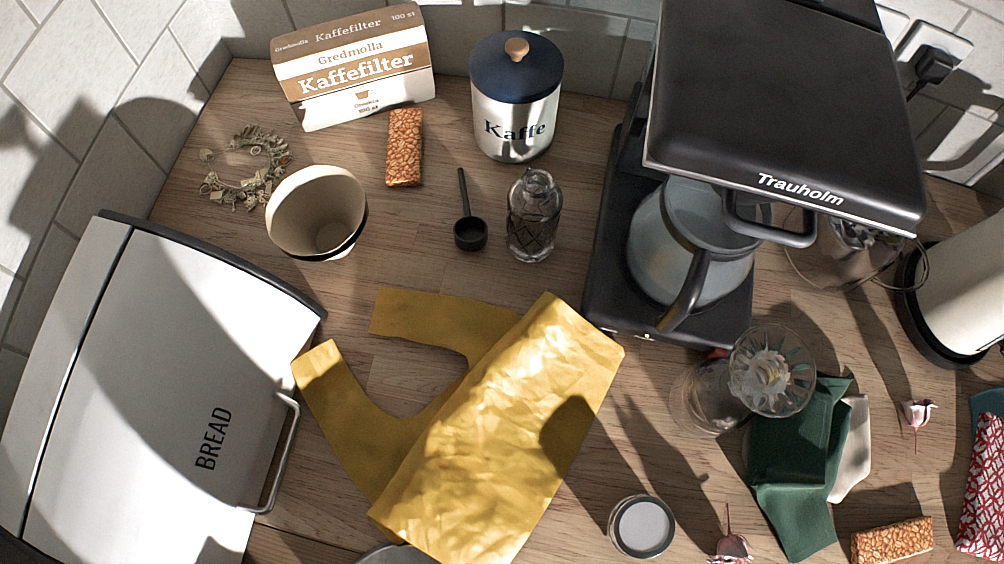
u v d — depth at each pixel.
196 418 0.432
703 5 0.330
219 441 0.445
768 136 0.286
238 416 0.466
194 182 0.664
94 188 0.539
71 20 0.438
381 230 0.632
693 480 0.517
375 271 0.611
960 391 0.542
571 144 0.680
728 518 0.488
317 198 0.593
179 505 0.407
